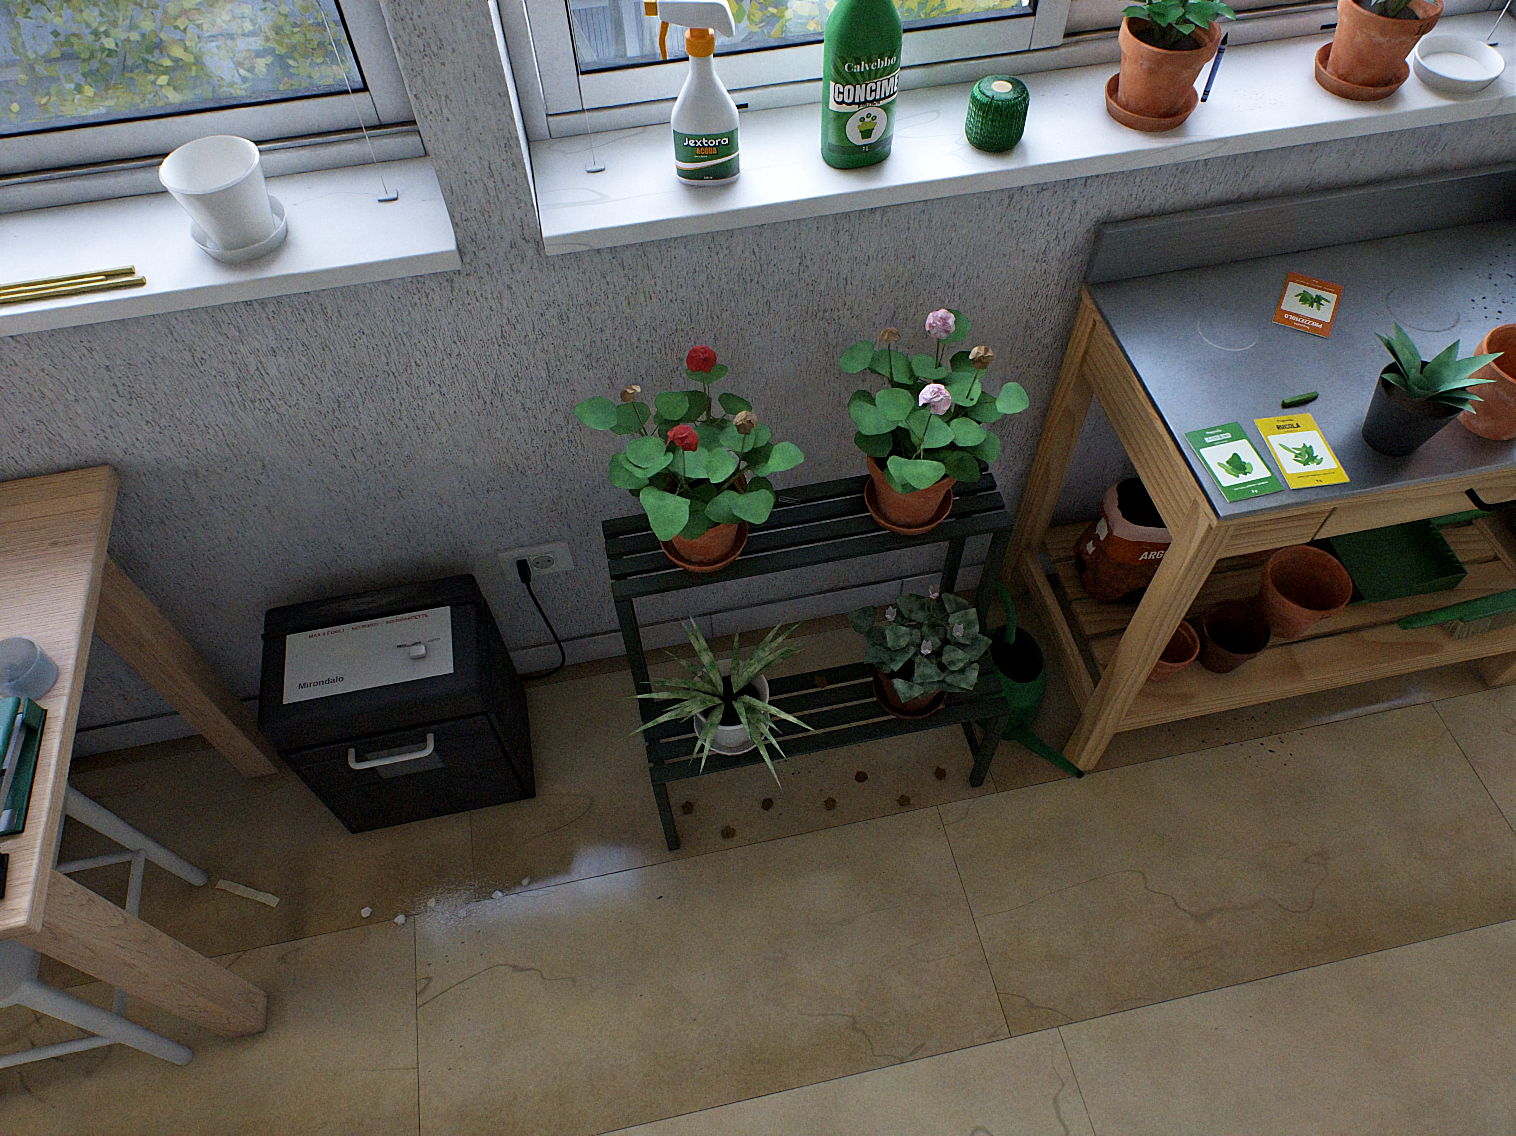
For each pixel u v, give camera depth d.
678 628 2.053
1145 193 1.424
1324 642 1.841
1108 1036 1.681
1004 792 1.916
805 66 1.371
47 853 1.128
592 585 1.897
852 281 1.443
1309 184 1.472
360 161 1.347
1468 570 1.921
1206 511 1.296
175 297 1.230
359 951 1.775
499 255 1.292
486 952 1.770
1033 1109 1.624
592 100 1.349
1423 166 1.489
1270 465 1.306
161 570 1.628
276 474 1.514
